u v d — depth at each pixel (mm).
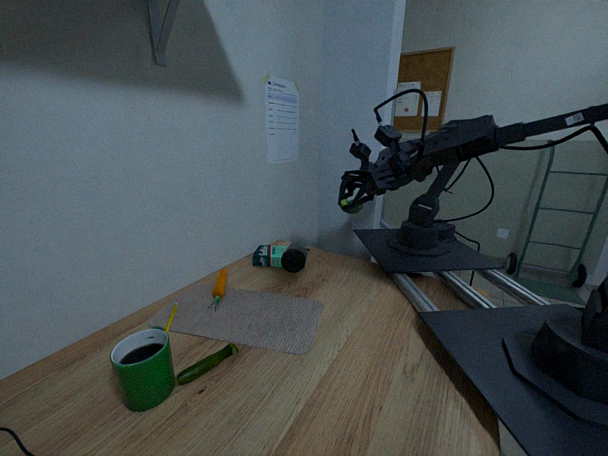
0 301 458
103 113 537
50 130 475
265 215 1035
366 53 1093
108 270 595
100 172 550
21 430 392
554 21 1989
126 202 602
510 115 2256
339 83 1180
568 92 2049
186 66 666
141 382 402
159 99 625
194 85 693
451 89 2415
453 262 860
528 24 2062
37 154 466
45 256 499
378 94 1111
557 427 372
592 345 401
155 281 694
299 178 1196
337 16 1112
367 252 1327
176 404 434
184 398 444
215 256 854
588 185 2127
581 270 2137
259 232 1021
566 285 2249
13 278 467
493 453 373
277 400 443
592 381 393
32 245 481
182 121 682
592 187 2119
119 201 590
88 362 510
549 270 2277
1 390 452
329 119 1246
